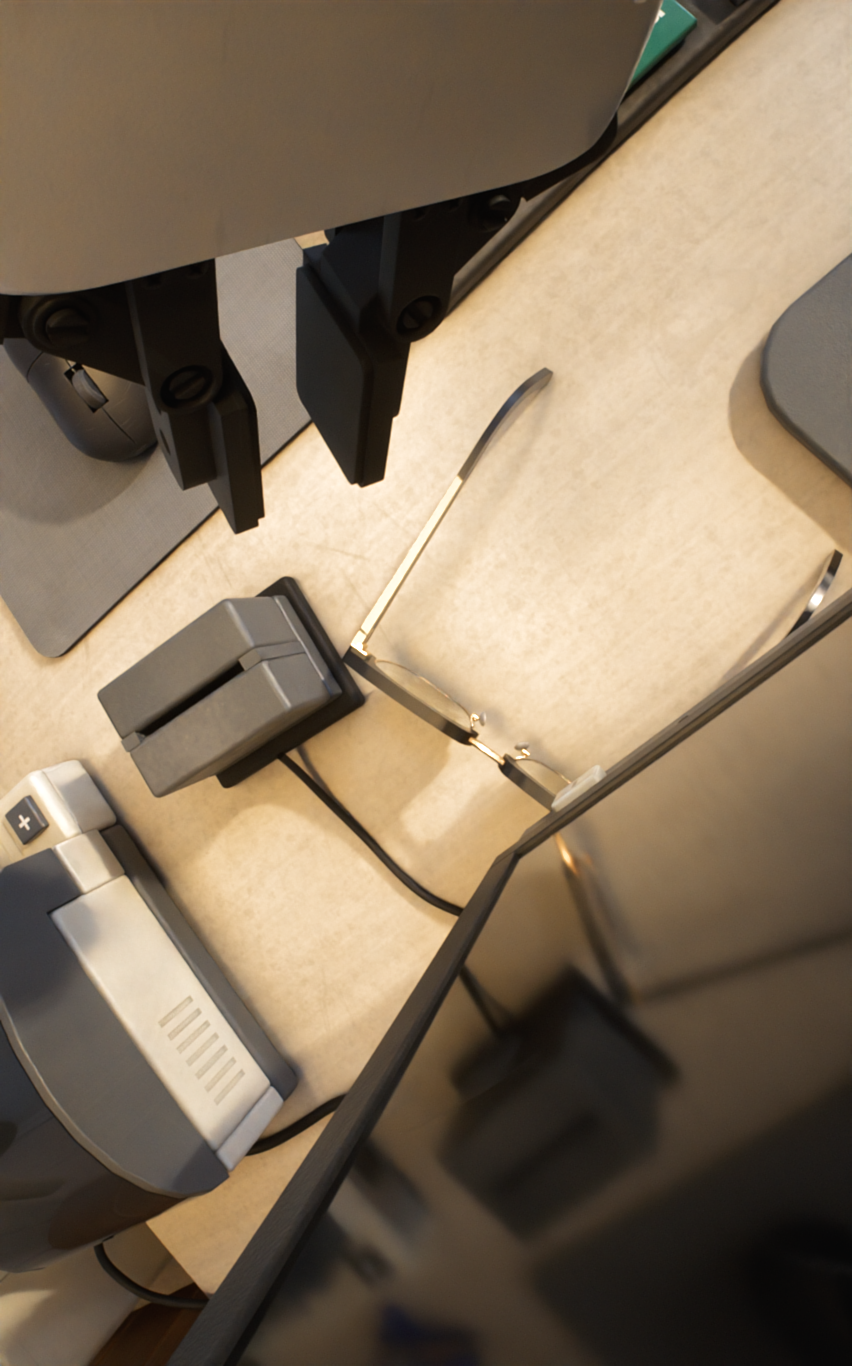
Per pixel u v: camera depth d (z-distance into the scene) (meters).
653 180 0.303
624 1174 0.055
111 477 0.381
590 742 0.339
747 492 0.310
